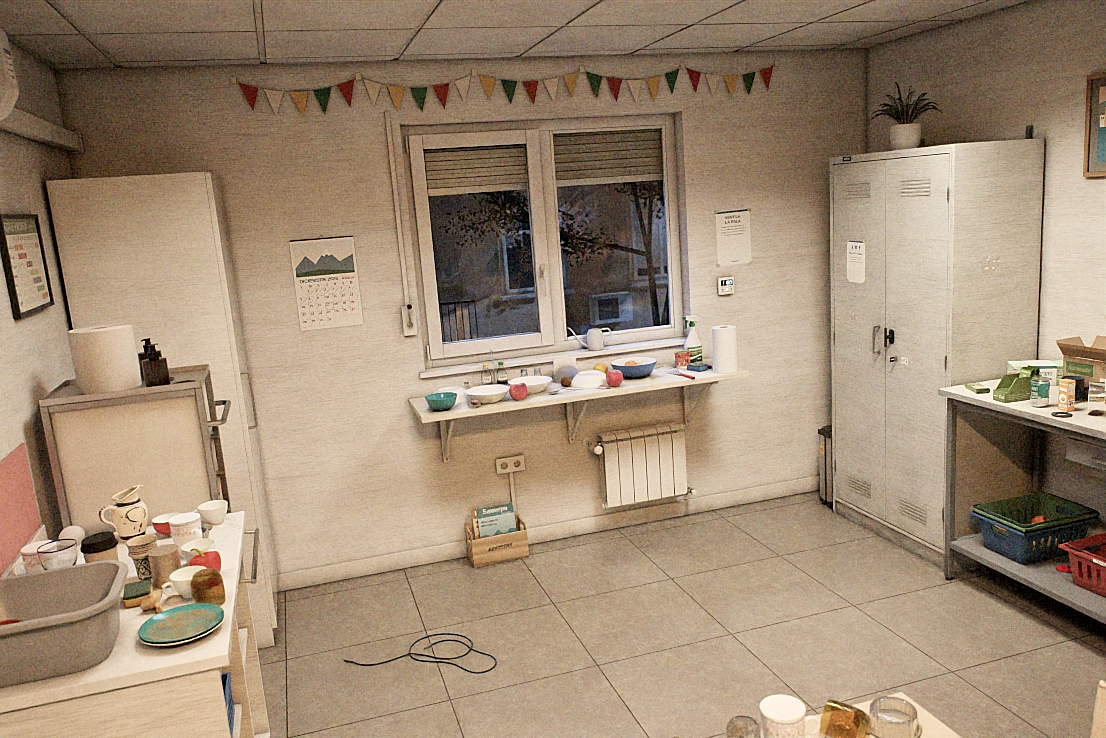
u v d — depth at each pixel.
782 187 4.897
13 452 2.576
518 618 3.953
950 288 3.835
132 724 1.936
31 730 1.874
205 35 3.296
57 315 3.283
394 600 4.227
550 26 3.636
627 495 4.791
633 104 4.558
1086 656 3.318
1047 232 3.906
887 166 4.126
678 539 4.711
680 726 3.071
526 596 4.166
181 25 3.101
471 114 4.318
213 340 3.577
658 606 3.969
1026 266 3.926
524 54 4.261
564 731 3.091
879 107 4.867
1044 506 3.960
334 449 4.394
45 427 2.712
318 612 4.159
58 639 1.889
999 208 3.828
